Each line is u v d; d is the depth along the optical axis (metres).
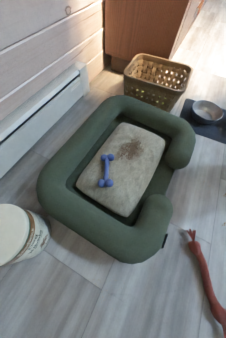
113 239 0.420
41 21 0.536
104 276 0.476
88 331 0.413
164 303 0.448
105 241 0.418
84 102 0.903
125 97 0.725
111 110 0.690
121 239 0.421
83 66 0.764
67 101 0.767
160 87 0.685
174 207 0.595
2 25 0.438
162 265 0.496
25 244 0.369
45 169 0.514
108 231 0.429
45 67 0.641
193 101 0.932
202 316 0.435
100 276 0.476
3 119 0.560
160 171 0.643
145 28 0.770
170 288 0.466
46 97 0.638
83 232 0.433
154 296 0.455
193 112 0.817
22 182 0.630
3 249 0.341
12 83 0.537
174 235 0.543
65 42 0.673
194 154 0.730
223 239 0.541
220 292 0.465
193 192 0.630
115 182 0.551
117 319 0.427
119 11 0.766
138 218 0.495
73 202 0.466
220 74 1.109
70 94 0.764
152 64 0.855
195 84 1.034
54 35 0.607
